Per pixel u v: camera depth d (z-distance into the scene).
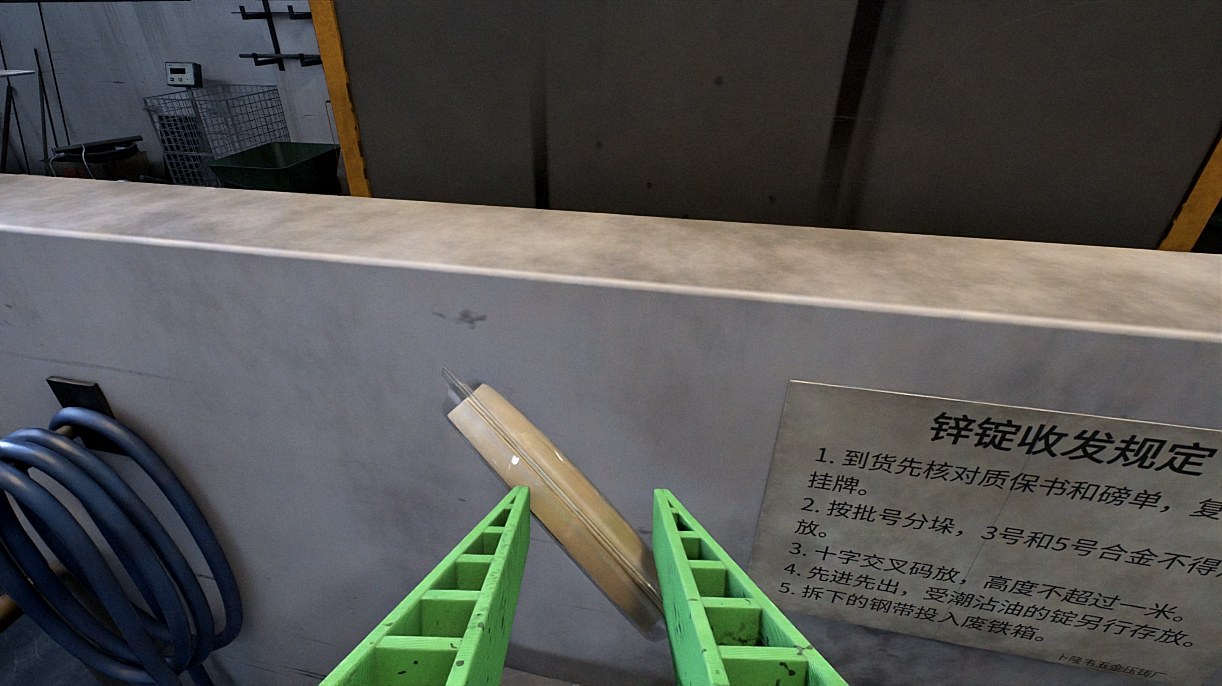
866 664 0.456
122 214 0.442
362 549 0.534
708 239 0.387
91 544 0.478
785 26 0.407
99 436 0.527
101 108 4.712
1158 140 0.392
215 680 0.771
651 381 0.365
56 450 0.472
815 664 0.089
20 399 0.536
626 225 0.412
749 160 0.457
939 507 0.362
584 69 0.451
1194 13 0.355
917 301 0.307
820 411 0.347
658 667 0.523
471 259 0.361
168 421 0.501
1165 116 0.384
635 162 0.478
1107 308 0.298
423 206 0.453
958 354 0.310
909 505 0.367
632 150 0.474
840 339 0.321
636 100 0.454
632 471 0.408
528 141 0.490
